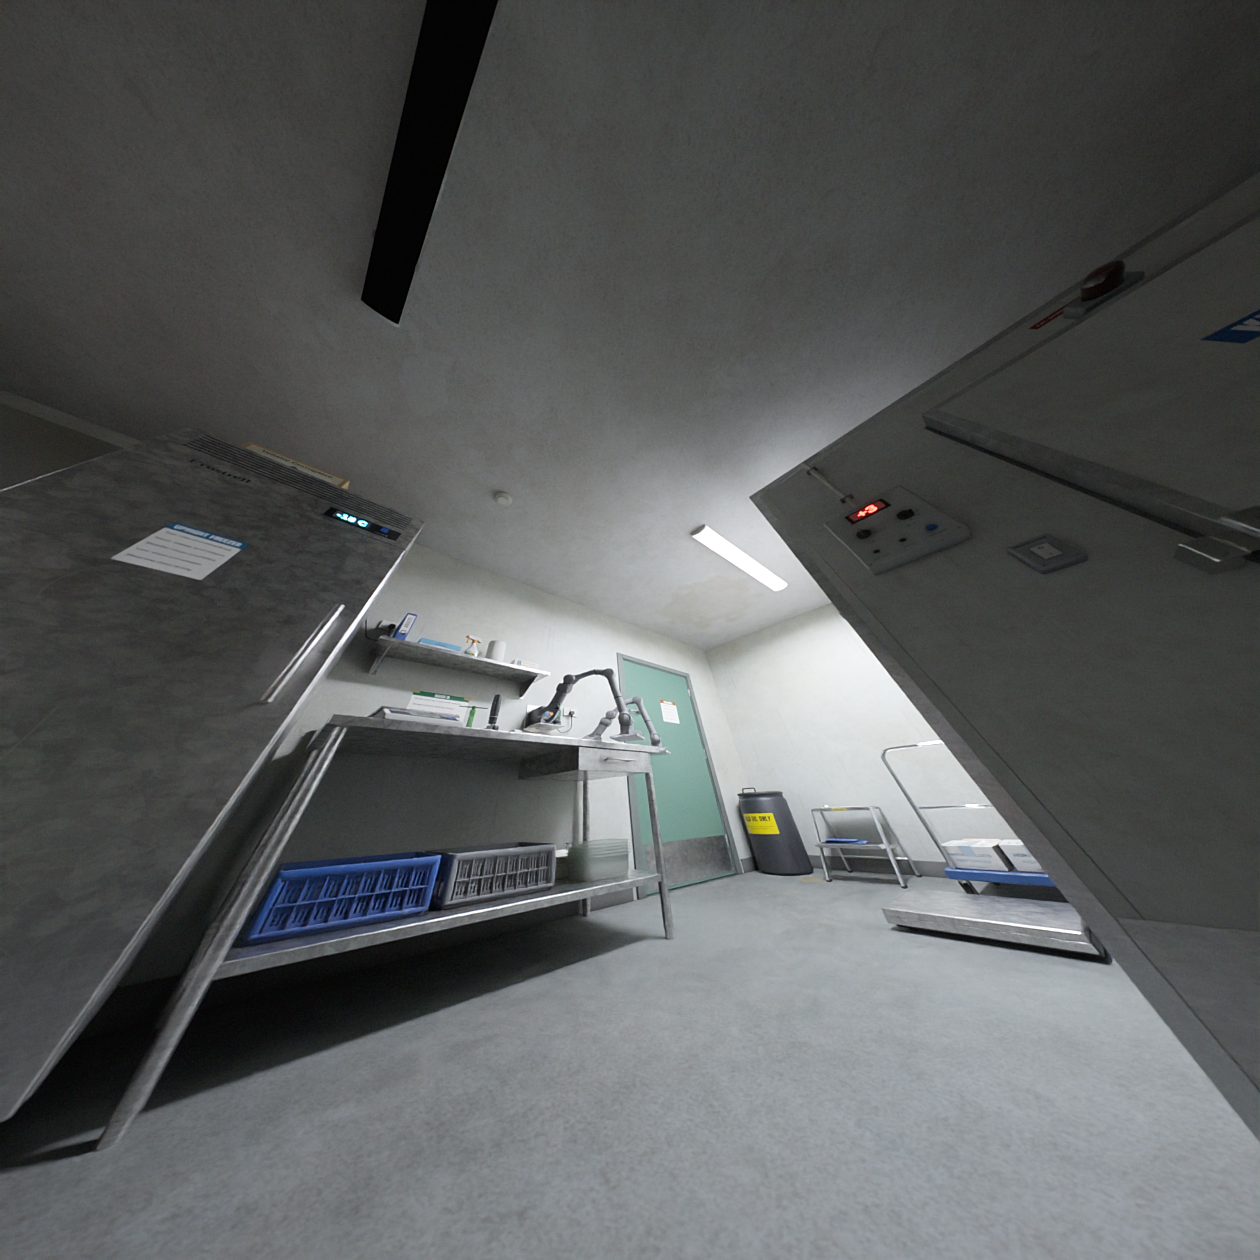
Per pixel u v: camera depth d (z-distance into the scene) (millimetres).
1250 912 507
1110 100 969
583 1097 584
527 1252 381
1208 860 545
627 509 2220
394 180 1012
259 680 826
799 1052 667
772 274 1260
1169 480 714
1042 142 1027
